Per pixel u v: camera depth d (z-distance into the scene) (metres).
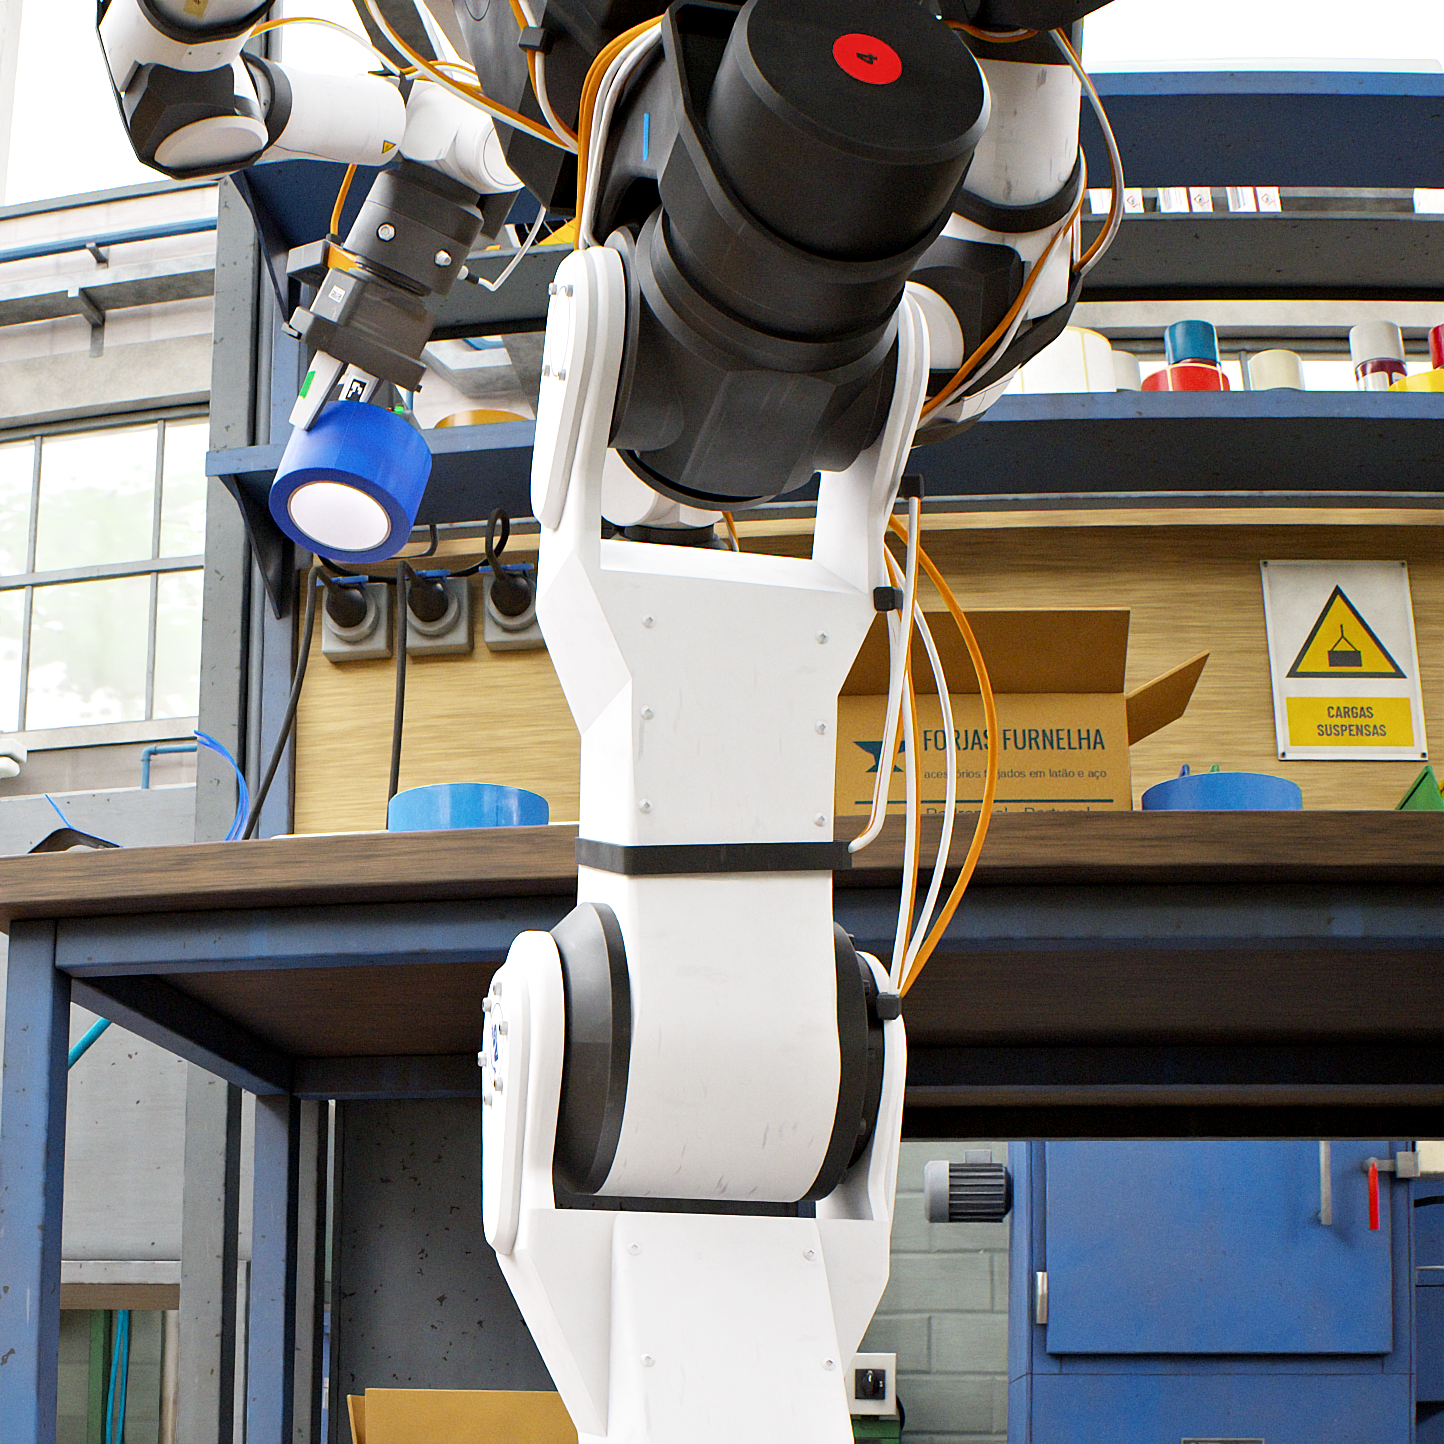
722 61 0.808
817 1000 0.998
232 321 2.426
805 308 0.872
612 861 1.020
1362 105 1.870
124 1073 2.679
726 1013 0.993
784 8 0.792
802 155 0.788
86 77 6.211
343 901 1.584
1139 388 2.241
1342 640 2.018
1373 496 2.097
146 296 5.827
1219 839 1.363
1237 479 2.018
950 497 2.238
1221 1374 4.015
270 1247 2.257
